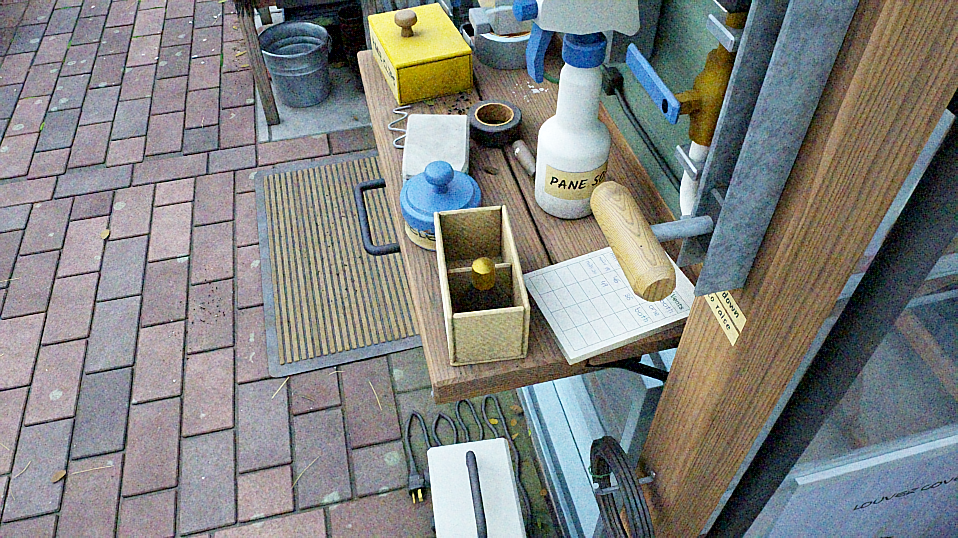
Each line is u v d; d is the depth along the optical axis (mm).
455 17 1864
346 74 2220
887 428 1341
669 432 562
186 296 1592
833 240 365
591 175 583
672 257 588
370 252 670
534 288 556
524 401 1244
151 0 2592
